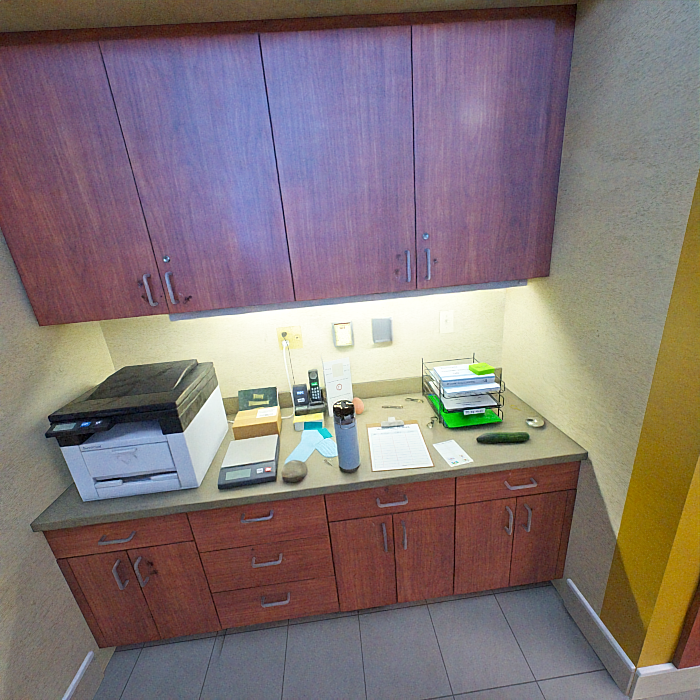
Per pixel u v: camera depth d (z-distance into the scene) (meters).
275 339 1.579
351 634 1.352
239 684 1.227
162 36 0.956
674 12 0.759
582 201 1.081
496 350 1.698
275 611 1.309
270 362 1.612
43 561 1.100
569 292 1.183
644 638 1.022
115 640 1.283
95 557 1.153
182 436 1.095
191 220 1.092
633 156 0.893
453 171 1.115
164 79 0.970
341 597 1.317
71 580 1.175
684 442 0.839
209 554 1.193
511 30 1.007
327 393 1.515
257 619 1.314
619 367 1.008
